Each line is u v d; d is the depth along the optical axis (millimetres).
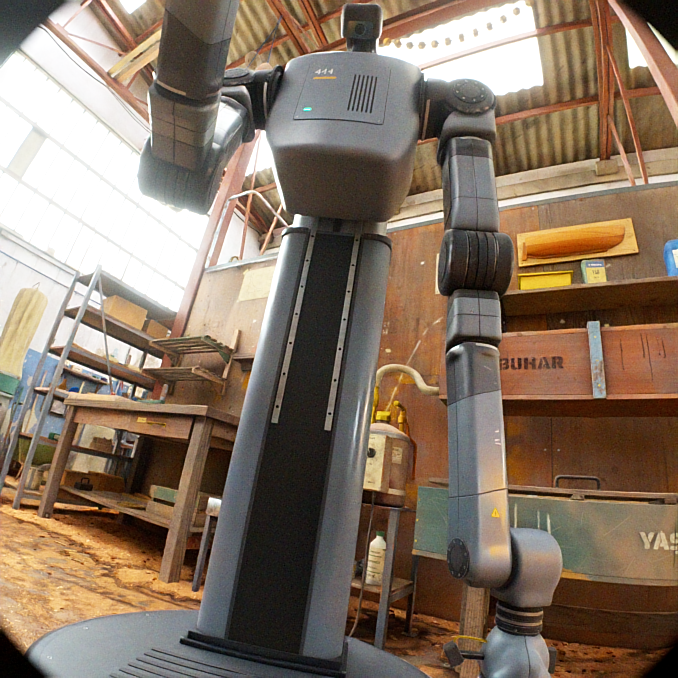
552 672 421
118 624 540
